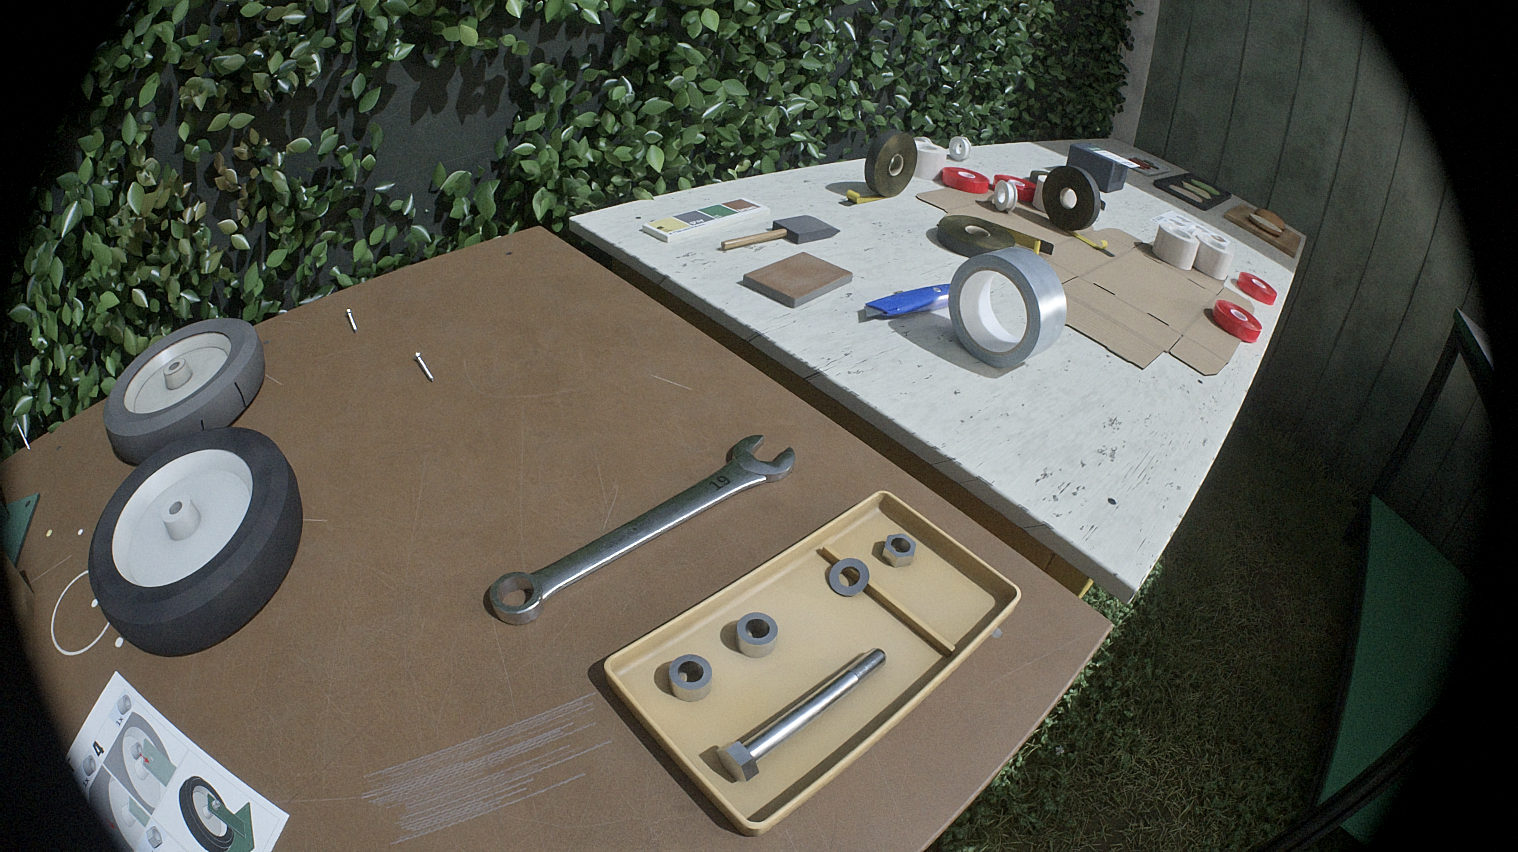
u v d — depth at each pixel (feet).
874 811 0.959
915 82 4.044
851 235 2.758
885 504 1.485
